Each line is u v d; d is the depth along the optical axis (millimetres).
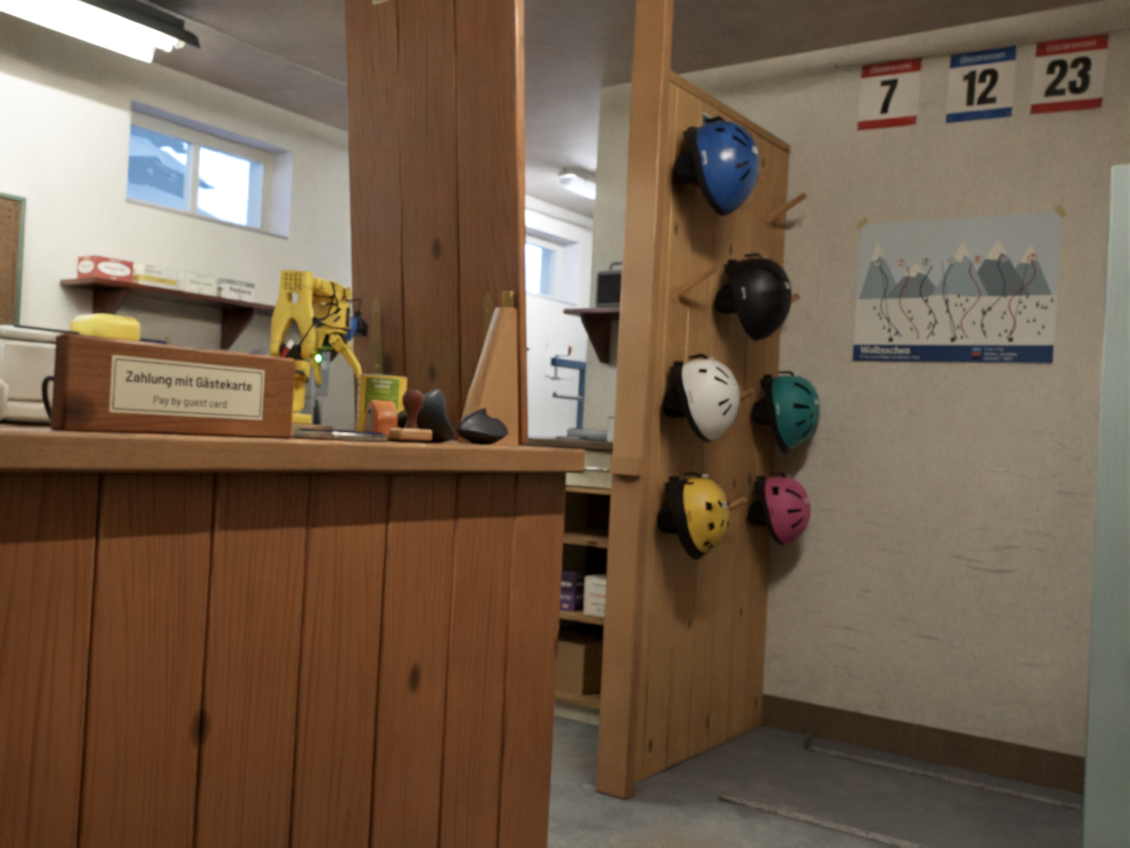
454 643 1614
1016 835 2805
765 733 3661
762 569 3717
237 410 1273
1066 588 3227
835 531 3637
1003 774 3307
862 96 3644
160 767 1207
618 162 4193
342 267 5089
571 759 3251
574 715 3705
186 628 1228
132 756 1178
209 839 1264
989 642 3344
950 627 3412
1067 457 3239
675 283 3146
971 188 3430
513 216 1884
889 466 3542
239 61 4171
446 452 1530
